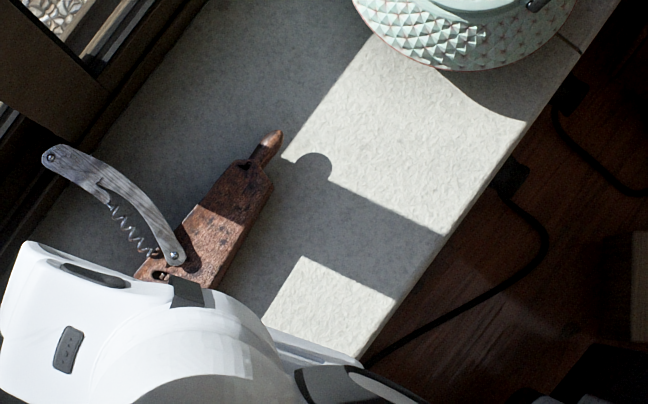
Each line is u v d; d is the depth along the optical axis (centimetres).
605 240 113.5
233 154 85.5
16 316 51.8
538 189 115.6
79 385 51.2
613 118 116.0
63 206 85.4
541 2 73.5
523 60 85.7
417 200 85.1
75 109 76.9
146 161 85.6
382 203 85.1
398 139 85.4
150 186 85.4
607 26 116.8
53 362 51.3
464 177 85.1
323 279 84.7
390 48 85.9
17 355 51.7
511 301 114.8
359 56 85.9
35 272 51.6
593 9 85.9
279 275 84.8
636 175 115.5
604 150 115.8
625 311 104.4
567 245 115.1
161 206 85.3
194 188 85.4
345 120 85.6
